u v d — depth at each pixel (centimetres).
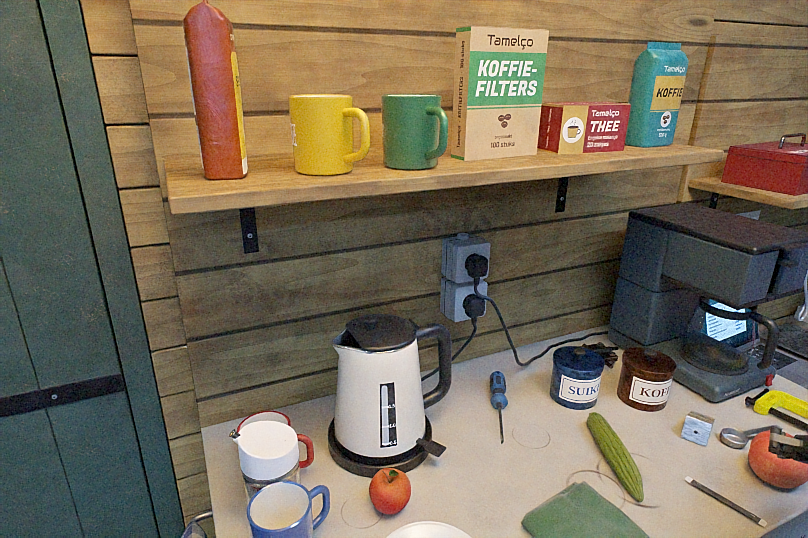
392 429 79.0
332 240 89.5
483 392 101.9
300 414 95.0
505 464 83.3
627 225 110.4
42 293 77.7
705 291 96.1
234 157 59.5
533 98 76.8
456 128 74.7
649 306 108.2
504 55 71.9
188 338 84.5
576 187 109.5
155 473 95.6
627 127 90.0
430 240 98.2
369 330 79.3
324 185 58.7
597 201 113.5
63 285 78.6
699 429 88.1
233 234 81.9
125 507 95.4
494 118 74.5
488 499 76.5
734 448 87.3
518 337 117.3
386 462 80.6
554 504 72.0
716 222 101.1
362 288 95.4
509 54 72.2
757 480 80.5
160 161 73.9
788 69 125.9
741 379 100.1
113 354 85.2
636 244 108.9
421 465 83.0
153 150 77.6
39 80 69.0
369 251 93.4
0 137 69.3
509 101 74.9
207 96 56.4
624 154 81.2
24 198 72.8
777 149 112.4
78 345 82.4
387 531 71.1
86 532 93.8
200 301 83.3
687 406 98.1
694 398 100.6
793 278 95.3
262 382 93.1
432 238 98.3
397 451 80.5
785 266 90.4
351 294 94.8
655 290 106.4
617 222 118.5
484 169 68.0
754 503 76.2
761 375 102.1
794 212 148.3
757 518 72.9
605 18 98.2
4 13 65.3
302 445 87.2
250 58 74.4
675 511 74.7
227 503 75.5
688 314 113.5
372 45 81.2
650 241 105.5
